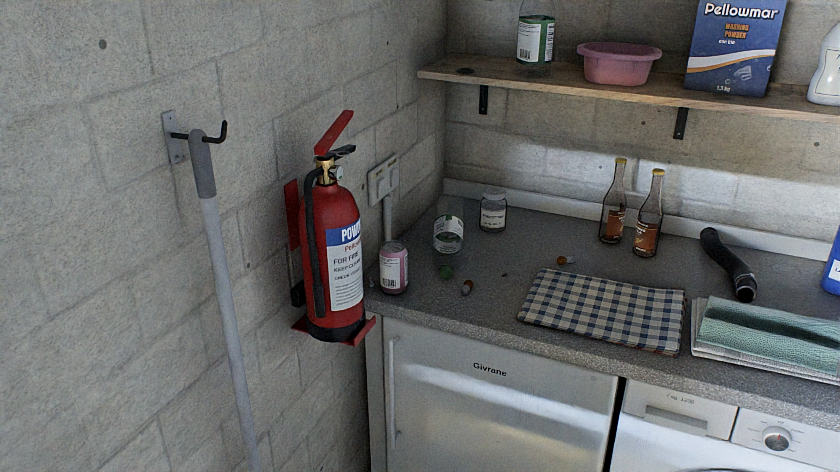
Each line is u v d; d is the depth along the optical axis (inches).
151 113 35.48
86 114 31.75
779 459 52.03
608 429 56.49
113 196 34.19
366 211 61.86
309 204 45.36
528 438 60.23
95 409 35.82
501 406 59.89
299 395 56.68
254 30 42.02
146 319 38.08
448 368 60.52
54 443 33.73
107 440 37.07
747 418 51.45
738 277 59.23
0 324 29.70
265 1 42.47
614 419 63.86
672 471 56.73
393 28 59.81
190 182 39.27
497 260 65.60
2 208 28.74
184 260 40.09
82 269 33.27
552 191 74.84
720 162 66.10
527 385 57.62
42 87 29.39
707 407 52.47
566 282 60.84
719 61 56.46
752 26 54.28
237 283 45.47
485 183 77.87
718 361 51.48
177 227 38.98
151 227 37.07
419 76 65.03
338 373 62.96
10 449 31.41
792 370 49.54
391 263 58.11
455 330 56.87
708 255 64.79
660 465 56.97
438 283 61.72
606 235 68.29
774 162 64.07
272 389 52.40
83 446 35.54
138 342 37.84
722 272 63.59
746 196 66.49
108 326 35.55
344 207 46.96
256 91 43.38
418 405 64.18
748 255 66.59
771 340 51.14
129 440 38.68
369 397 68.17
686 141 66.56
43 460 33.30
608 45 62.29
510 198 76.67
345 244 47.79
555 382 56.24
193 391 43.29
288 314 52.47
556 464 60.20
